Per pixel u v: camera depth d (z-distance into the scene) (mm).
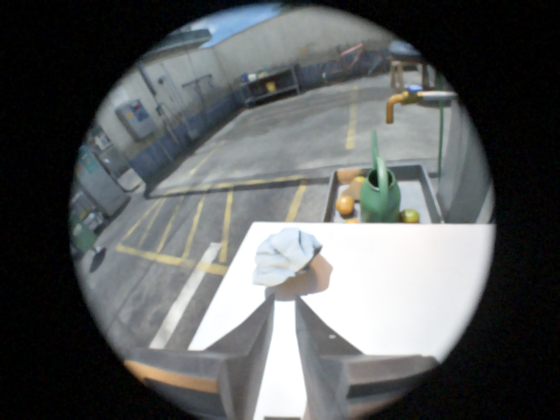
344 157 2073
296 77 5505
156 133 4040
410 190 849
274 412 119
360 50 4462
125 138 3416
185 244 1889
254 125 4284
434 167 1517
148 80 3625
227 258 1559
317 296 174
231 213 2012
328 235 220
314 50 4813
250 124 4479
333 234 219
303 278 192
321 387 56
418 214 683
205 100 5329
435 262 157
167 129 4190
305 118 3475
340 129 2639
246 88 6186
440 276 148
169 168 4185
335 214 899
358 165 1887
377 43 4177
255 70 5667
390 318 141
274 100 5804
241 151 3289
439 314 129
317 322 81
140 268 1858
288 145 2804
